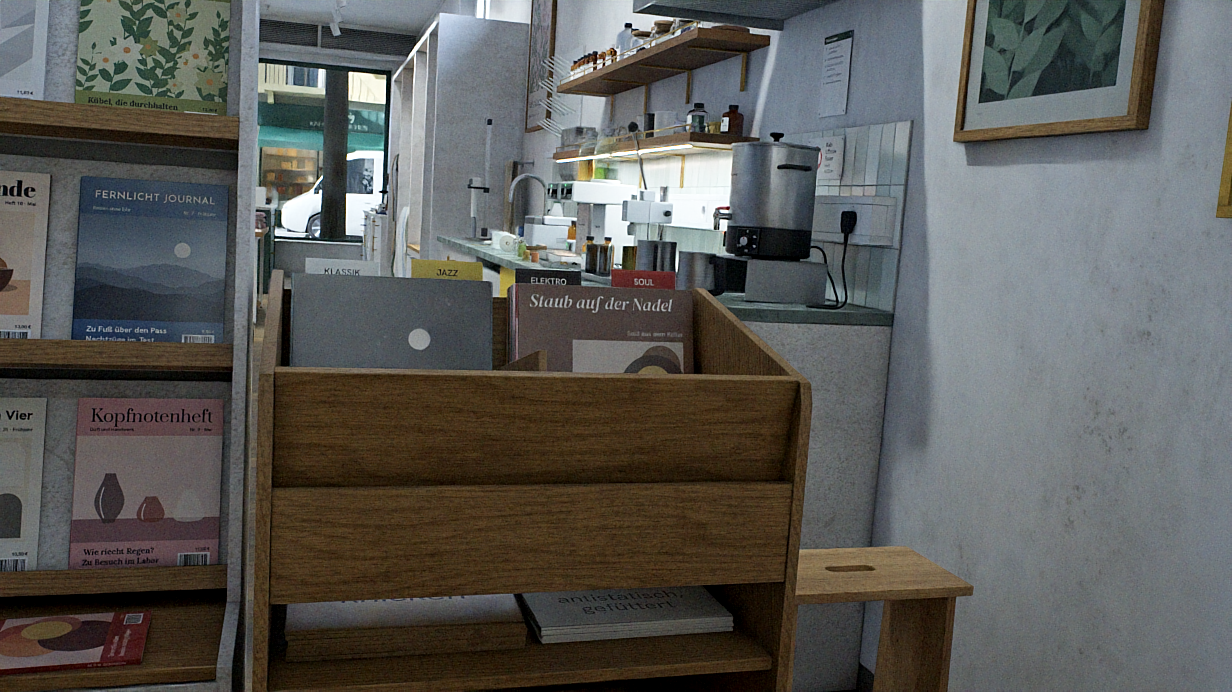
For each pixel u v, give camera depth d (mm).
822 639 2468
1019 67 1968
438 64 6413
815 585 1833
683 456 1455
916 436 2304
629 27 4229
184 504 1625
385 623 1452
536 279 1830
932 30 2285
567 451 1403
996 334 2047
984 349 2082
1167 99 1654
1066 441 1852
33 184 1560
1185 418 1604
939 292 2234
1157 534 1650
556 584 1393
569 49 5497
